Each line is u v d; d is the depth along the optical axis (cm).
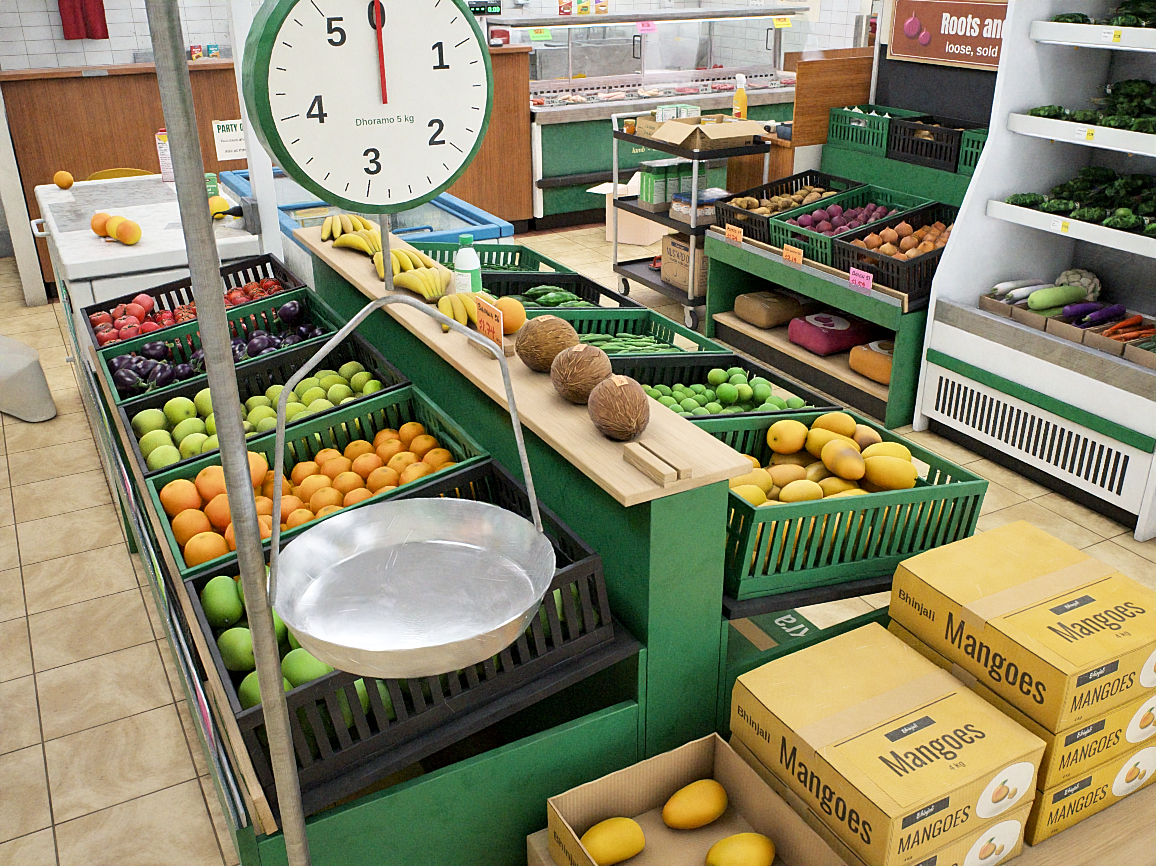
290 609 111.3
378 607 114.7
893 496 188.2
